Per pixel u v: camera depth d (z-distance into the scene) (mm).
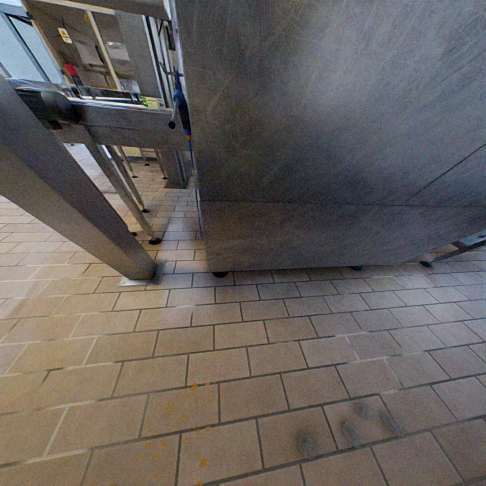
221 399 566
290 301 885
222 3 162
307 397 591
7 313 712
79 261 961
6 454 444
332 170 350
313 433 525
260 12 169
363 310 884
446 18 184
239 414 542
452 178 404
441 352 753
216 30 176
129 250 666
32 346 631
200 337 709
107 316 740
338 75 217
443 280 1118
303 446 503
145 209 1423
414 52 205
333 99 240
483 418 591
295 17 173
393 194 436
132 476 436
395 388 634
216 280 946
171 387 578
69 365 598
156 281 884
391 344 760
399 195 441
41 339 651
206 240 551
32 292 793
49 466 436
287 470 466
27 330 670
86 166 2144
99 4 472
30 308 736
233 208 425
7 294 775
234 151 294
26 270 883
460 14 182
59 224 456
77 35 1764
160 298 830
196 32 176
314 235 591
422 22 184
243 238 562
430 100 252
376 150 318
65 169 386
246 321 781
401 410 587
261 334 742
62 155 379
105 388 561
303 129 272
